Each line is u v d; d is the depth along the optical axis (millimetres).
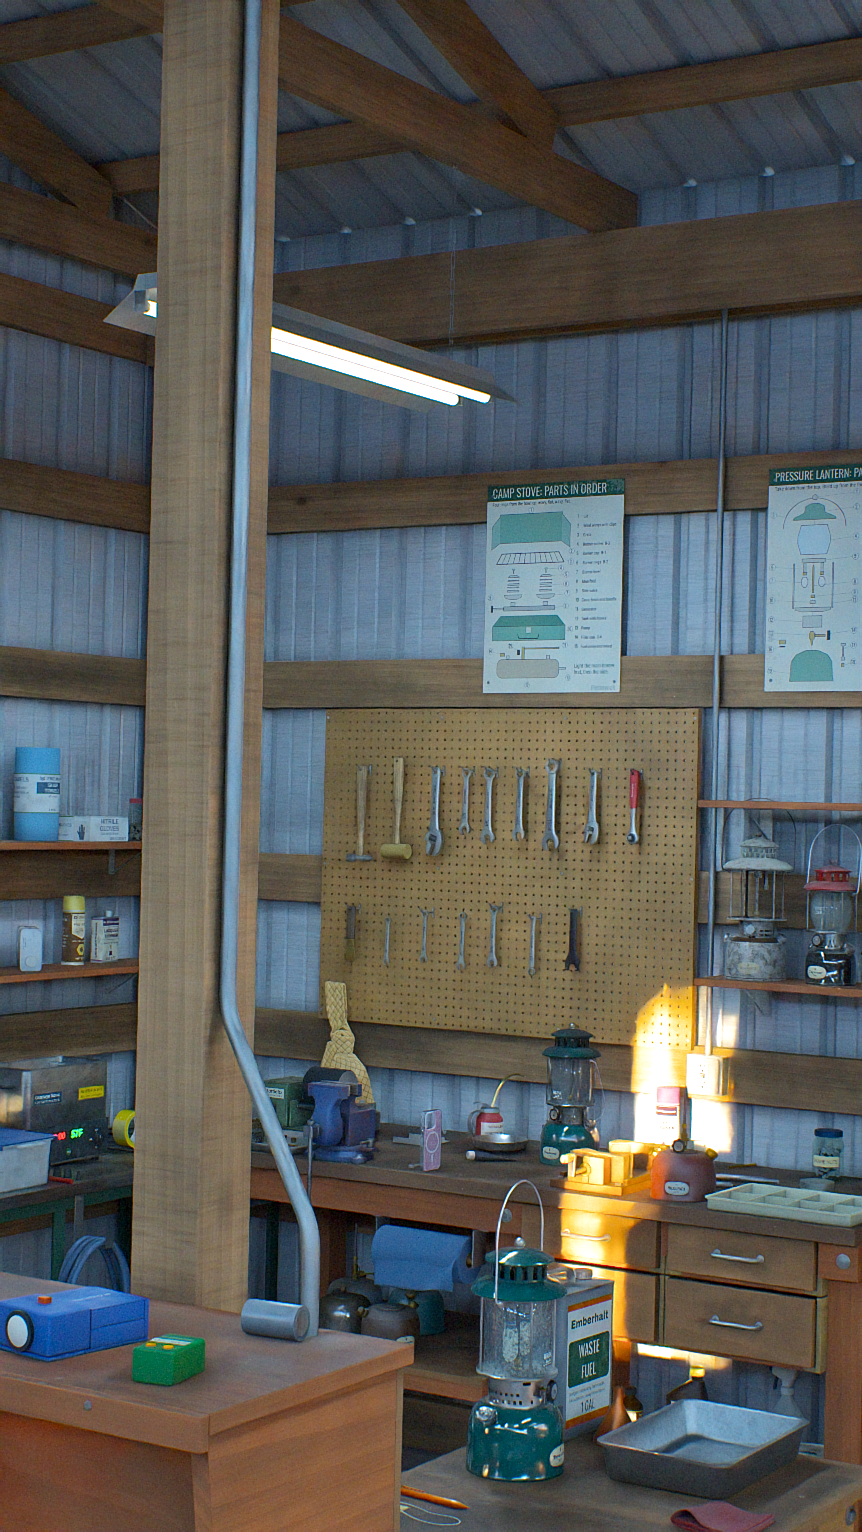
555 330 6452
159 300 2420
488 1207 5730
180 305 2405
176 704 2395
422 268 6485
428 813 6613
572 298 6221
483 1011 6498
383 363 5207
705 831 6206
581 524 6389
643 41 5705
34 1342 2122
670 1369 6222
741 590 6167
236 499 2383
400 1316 5983
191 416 2393
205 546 2379
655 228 6091
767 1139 6087
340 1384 2111
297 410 6974
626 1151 5834
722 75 5694
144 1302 2200
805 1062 5993
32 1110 6028
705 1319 5383
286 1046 6890
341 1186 5969
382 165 6498
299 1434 2078
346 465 6872
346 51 5136
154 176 6666
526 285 6300
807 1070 5990
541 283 6275
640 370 6348
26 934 6376
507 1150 6127
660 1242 5481
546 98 5964
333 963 6779
